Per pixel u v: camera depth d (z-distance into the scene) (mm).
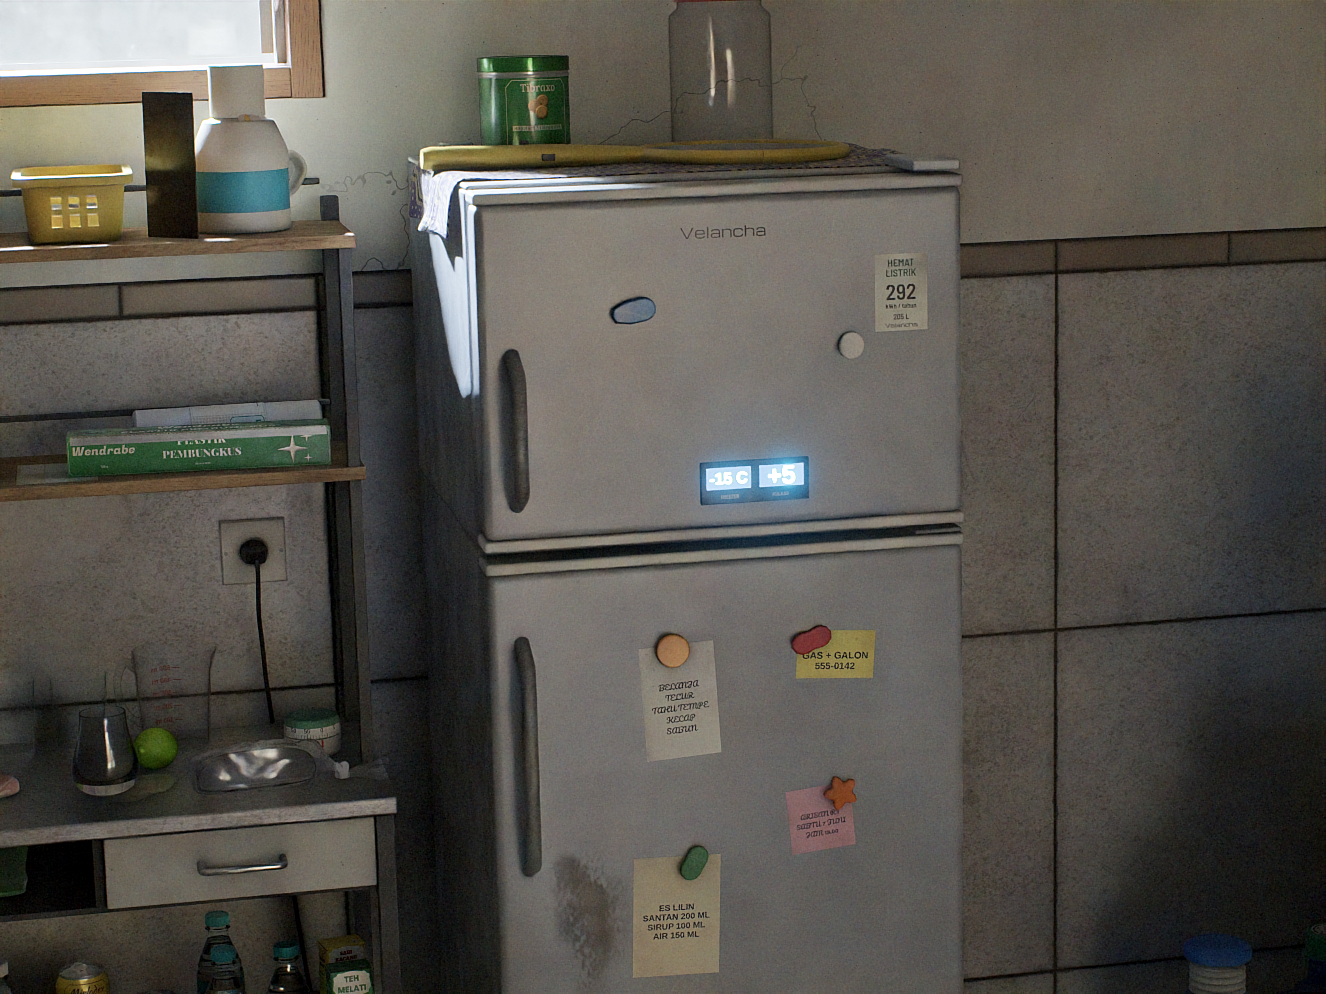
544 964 3139
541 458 3035
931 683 3178
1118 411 3859
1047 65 3749
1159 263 3833
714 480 3078
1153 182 3810
